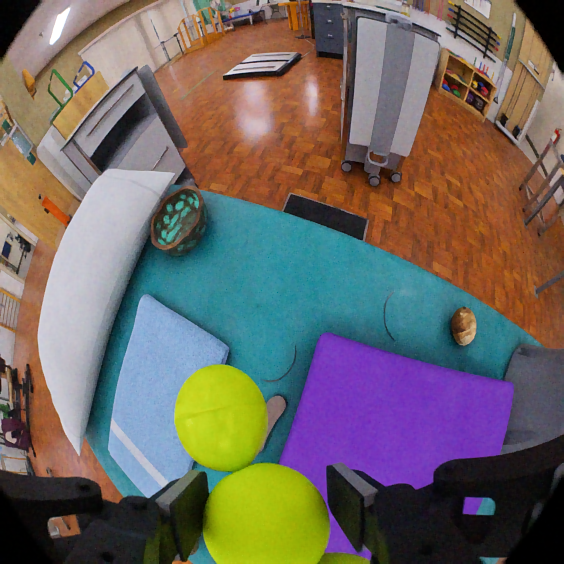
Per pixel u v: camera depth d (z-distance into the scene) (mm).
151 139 780
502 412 118
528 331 538
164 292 340
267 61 2010
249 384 83
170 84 2690
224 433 62
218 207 385
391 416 175
